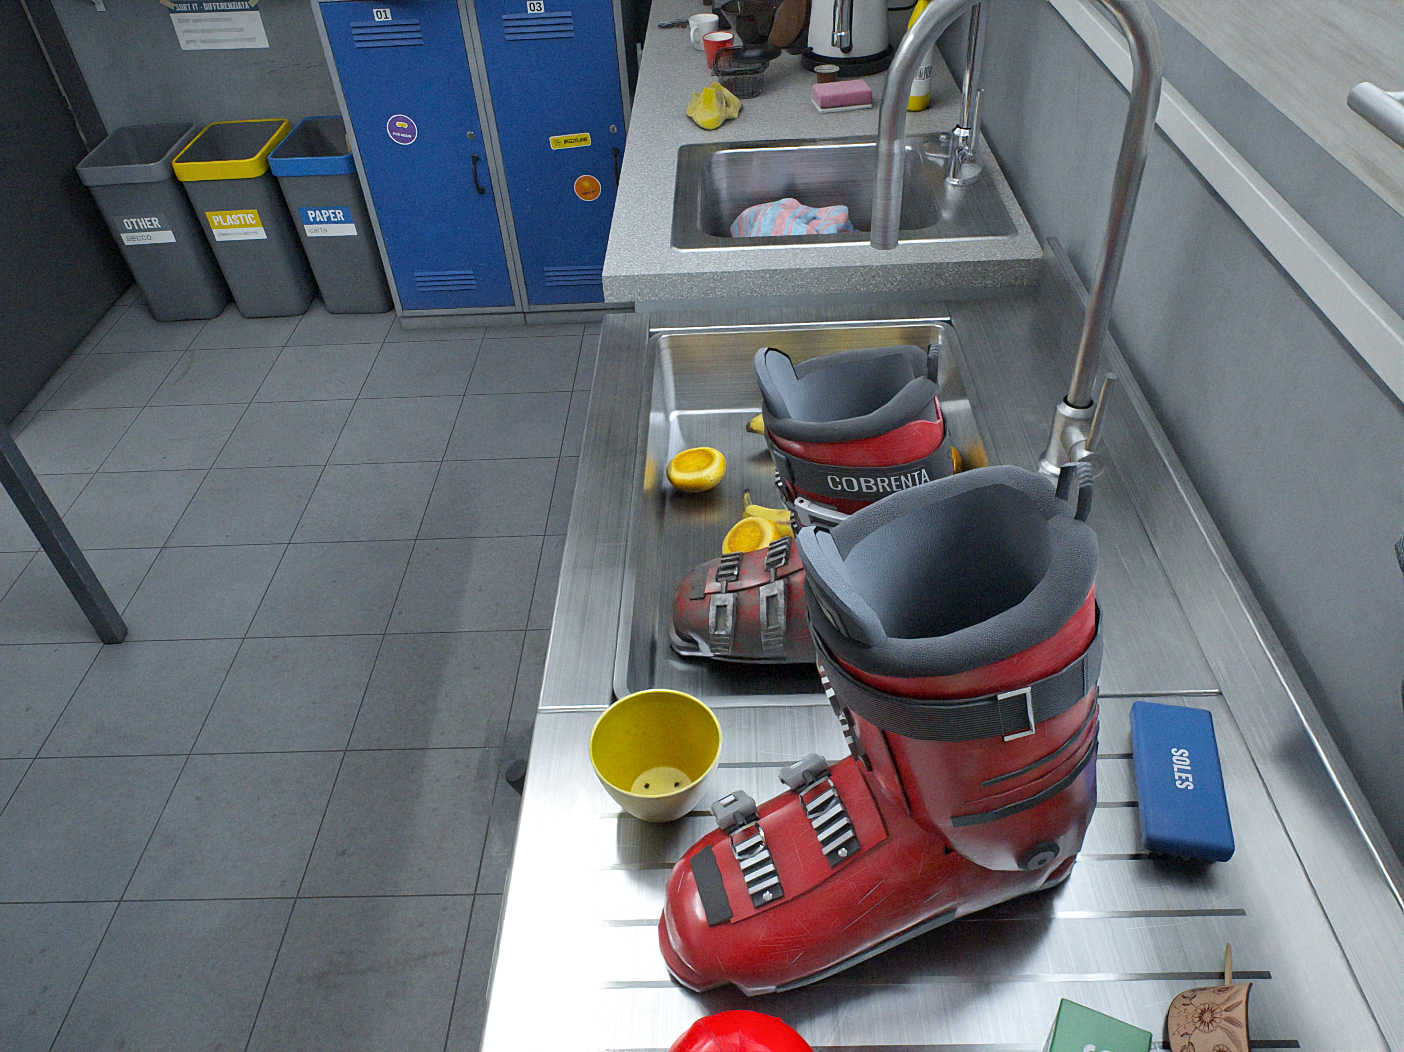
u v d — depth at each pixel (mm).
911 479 871
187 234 3071
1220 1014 642
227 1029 1564
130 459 2697
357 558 2361
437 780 1888
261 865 1773
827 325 1364
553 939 738
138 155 3206
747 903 655
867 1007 691
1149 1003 684
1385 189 686
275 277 3143
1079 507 528
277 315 3233
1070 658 534
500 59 2617
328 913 1700
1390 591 693
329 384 2927
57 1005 1604
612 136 2743
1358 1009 675
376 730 1982
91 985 1626
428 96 2678
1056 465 1099
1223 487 932
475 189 2840
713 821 804
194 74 3095
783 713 881
